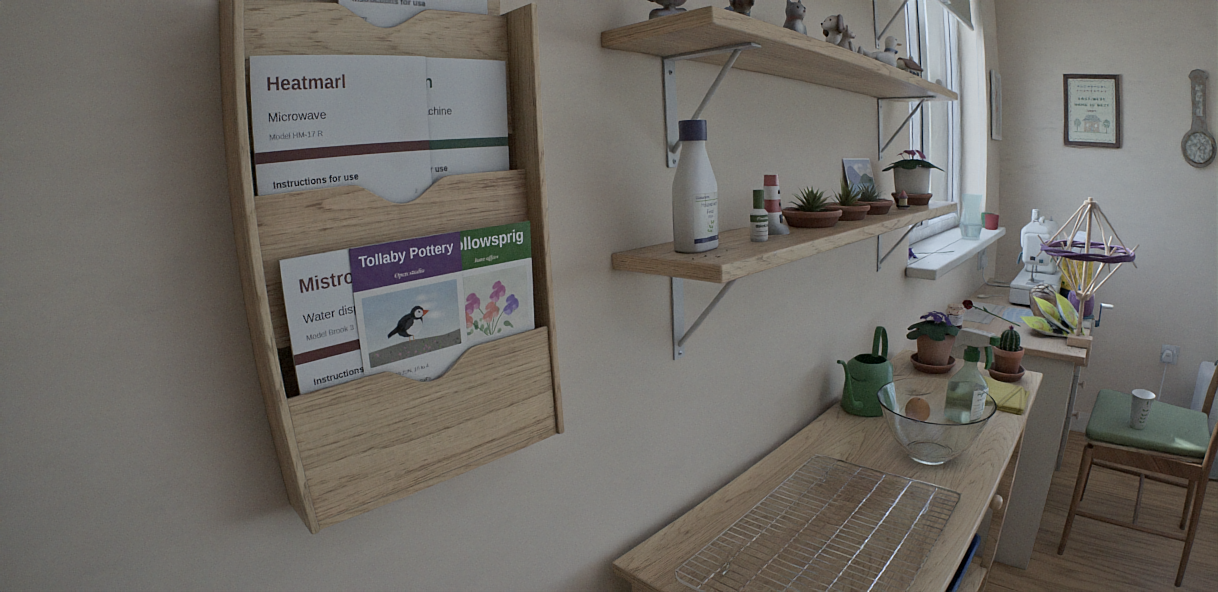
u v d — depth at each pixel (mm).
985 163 2214
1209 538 1408
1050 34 2140
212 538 415
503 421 551
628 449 779
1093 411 1597
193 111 376
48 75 291
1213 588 1190
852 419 1119
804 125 1016
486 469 619
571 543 724
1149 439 1355
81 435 336
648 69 719
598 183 684
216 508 418
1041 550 1624
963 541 705
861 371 1118
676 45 658
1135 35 1864
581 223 674
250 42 377
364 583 523
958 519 756
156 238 370
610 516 771
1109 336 2203
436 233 498
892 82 970
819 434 1070
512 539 654
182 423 395
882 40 1259
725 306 898
